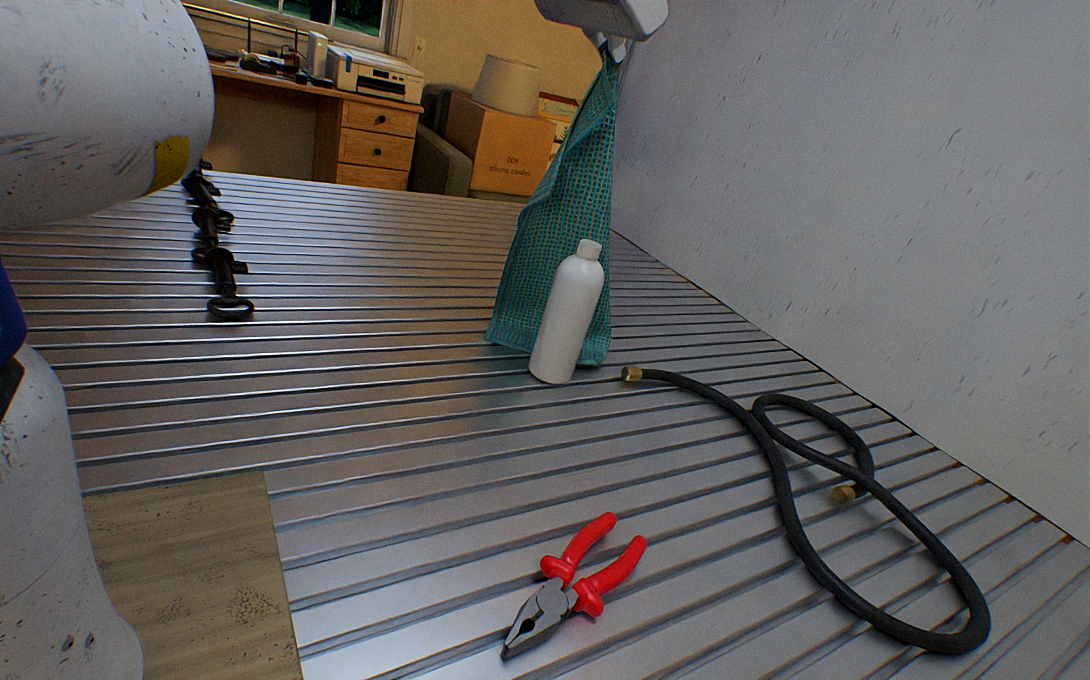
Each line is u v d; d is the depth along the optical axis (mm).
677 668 455
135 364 595
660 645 458
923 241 912
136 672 331
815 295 1069
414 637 411
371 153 2917
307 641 389
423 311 854
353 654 390
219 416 554
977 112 846
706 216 1285
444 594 448
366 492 518
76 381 546
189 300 718
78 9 176
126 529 417
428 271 989
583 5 605
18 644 239
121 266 746
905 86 922
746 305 1197
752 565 564
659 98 1390
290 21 2987
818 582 567
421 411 642
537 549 511
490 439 630
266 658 364
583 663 440
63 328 611
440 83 3474
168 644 357
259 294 775
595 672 423
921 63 901
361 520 489
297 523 474
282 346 683
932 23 886
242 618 382
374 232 1084
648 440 709
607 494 601
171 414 540
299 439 566
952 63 870
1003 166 819
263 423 561
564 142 667
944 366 894
